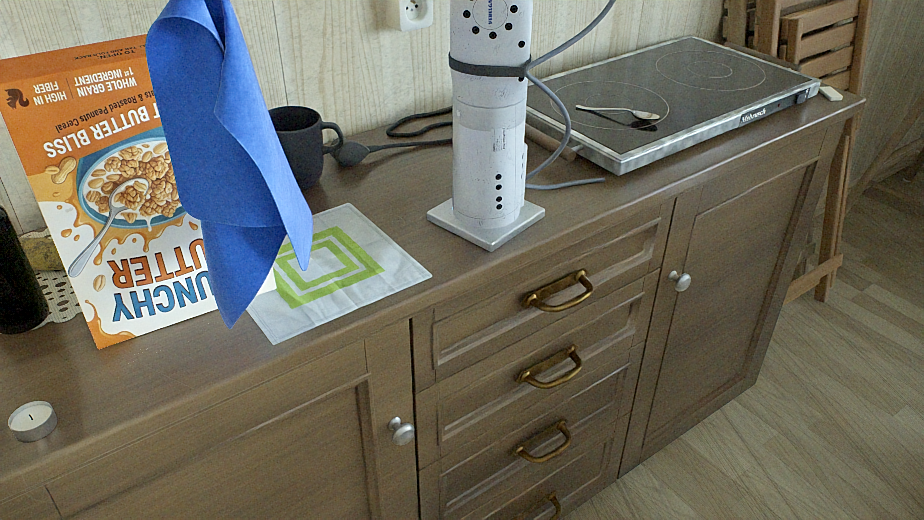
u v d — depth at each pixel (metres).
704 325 1.465
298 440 0.903
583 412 1.331
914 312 2.145
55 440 0.686
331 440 0.941
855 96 1.349
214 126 0.613
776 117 1.273
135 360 0.774
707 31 1.695
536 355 1.139
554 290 1.064
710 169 1.129
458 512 1.217
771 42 1.618
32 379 0.751
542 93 1.254
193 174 0.640
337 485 0.995
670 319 1.342
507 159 0.905
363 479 1.024
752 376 1.757
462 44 0.820
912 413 1.825
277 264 0.912
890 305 2.171
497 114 0.863
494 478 1.240
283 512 0.954
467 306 0.963
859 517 1.582
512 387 1.143
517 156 0.915
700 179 1.125
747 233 1.379
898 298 2.198
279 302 0.852
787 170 1.334
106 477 0.744
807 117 1.274
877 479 1.663
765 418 1.810
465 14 0.795
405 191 1.062
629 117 1.177
